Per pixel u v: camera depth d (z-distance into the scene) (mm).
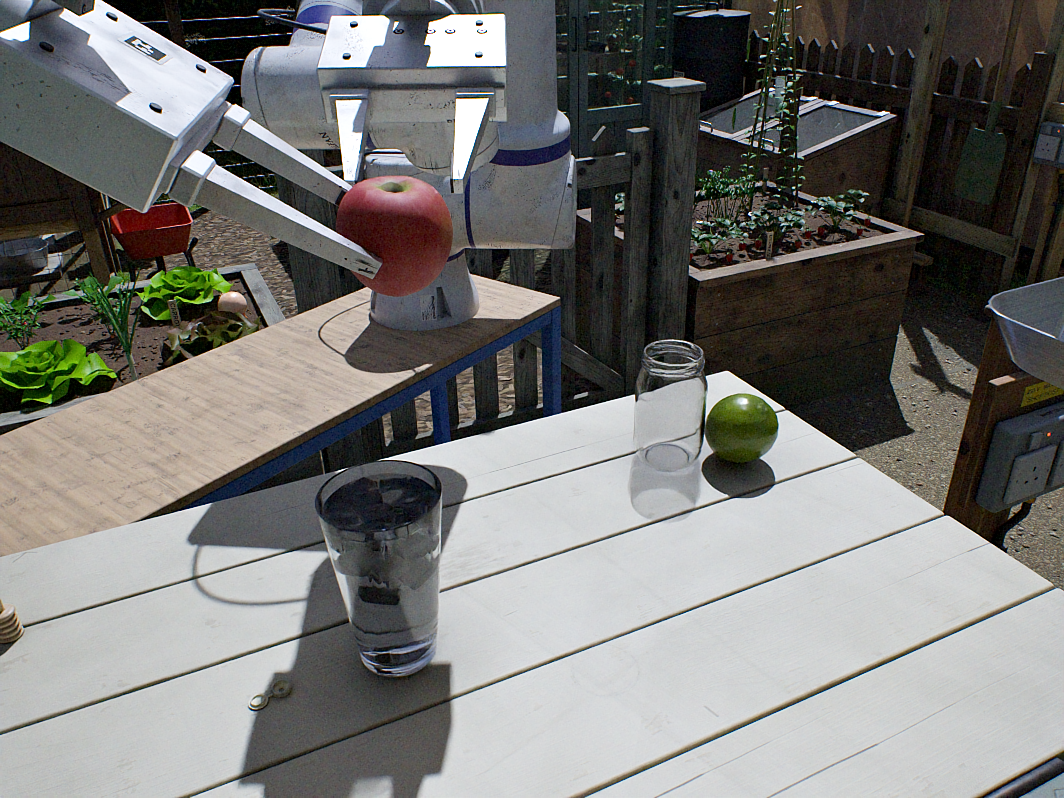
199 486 1085
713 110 4375
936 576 734
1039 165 3312
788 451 914
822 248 2807
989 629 678
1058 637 669
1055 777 563
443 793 560
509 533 801
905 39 4316
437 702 629
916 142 3762
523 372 2600
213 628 700
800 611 701
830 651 661
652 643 673
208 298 2479
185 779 575
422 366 1371
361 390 1304
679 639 676
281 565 768
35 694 643
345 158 561
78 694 642
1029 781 559
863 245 2823
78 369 2046
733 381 1056
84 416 1253
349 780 571
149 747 598
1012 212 3383
